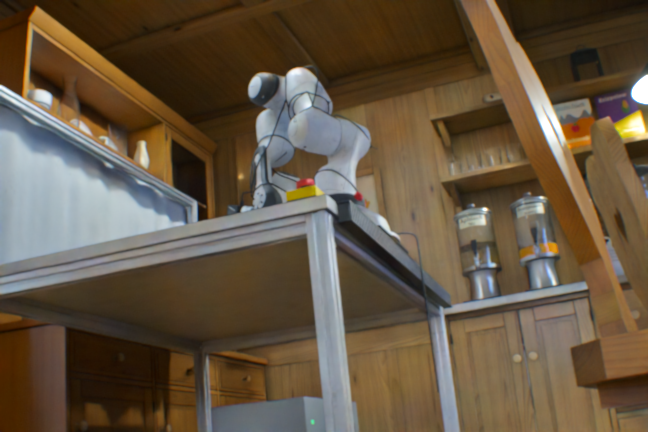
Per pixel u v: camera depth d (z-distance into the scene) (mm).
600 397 601
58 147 2250
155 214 2760
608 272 704
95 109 3437
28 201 2075
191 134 3884
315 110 2026
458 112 3430
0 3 2929
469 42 3440
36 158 2147
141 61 3596
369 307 2424
